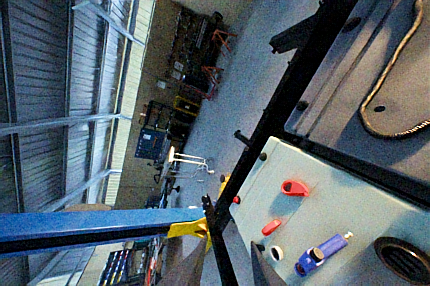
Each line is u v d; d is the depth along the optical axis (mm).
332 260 337
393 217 274
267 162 620
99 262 4571
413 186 298
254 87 1810
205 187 2436
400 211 268
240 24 3053
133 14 3868
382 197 293
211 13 3665
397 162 284
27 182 2841
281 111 689
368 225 300
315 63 634
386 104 321
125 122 5030
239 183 827
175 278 79
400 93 306
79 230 1054
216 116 2902
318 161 427
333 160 445
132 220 1282
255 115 1624
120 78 4420
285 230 461
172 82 4806
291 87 643
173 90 4935
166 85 4776
